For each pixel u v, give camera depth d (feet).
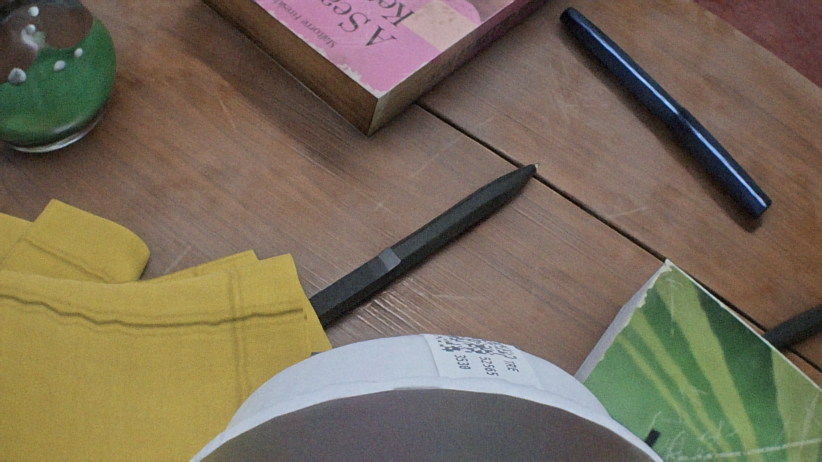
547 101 1.095
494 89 1.093
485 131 1.052
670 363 0.759
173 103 1.011
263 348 0.781
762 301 0.973
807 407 0.758
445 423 0.223
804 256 1.021
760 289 0.982
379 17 1.009
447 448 0.208
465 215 0.941
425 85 1.034
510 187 0.975
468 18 1.028
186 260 0.898
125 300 0.773
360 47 0.977
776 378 0.770
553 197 1.011
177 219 0.924
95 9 1.087
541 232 0.981
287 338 0.788
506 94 1.091
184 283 0.810
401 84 0.961
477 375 0.359
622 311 0.906
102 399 0.707
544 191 1.014
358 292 0.875
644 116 1.109
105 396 0.711
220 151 0.981
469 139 1.042
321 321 0.855
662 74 1.161
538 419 0.236
